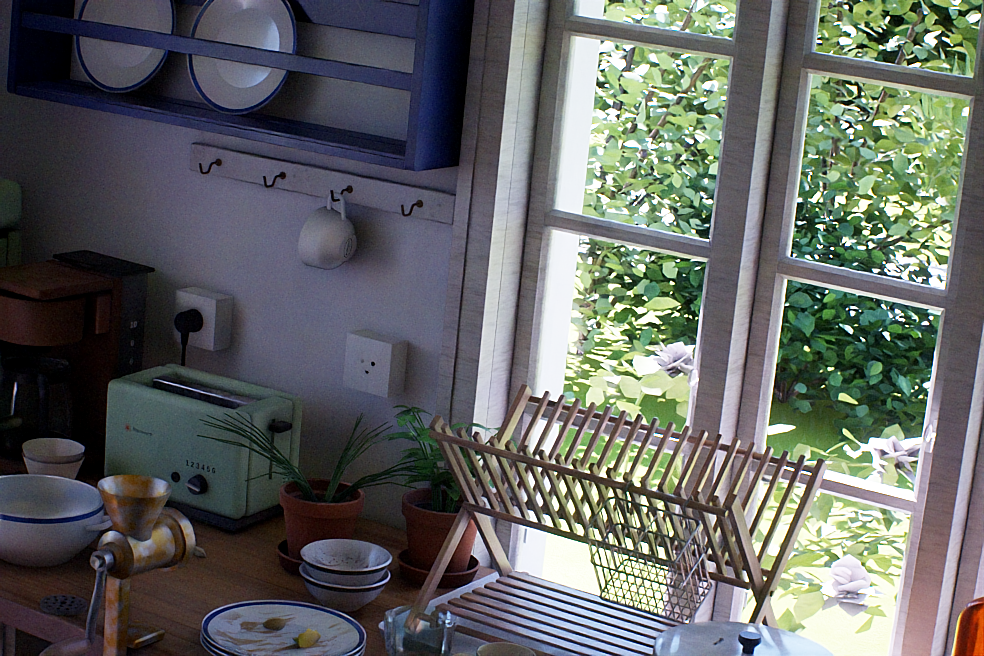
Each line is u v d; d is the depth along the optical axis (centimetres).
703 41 288.9
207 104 322.9
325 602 283.6
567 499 280.1
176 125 318.2
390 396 315.2
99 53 336.2
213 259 334.1
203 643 263.7
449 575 296.6
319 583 281.1
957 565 279.0
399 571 303.0
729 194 284.0
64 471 310.1
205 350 337.6
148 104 323.6
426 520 295.0
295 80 320.8
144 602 280.4
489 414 310.1
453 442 268.1
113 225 344.6
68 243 350.5
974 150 270.3
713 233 292.0
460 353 306.1
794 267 286.3
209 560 299.2
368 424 322.3
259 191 327.4
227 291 333.5
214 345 331.4
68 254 338.2
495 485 273.6
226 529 312.1
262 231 328.1
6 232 342.0
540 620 275.7
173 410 312.1
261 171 324.6
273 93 317.0
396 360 314.6
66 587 282.5
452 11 295.9
